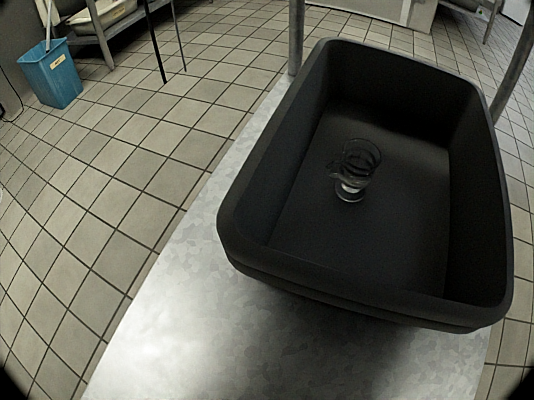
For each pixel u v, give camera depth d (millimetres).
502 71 1457
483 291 285
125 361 378
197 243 515
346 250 452
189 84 1232
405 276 418
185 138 1025
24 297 643
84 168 960
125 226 815
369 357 384
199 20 1720
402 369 363
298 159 521
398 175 538
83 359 560
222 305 447
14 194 895
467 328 257
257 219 392
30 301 639
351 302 295
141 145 1015
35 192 898
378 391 346
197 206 562
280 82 798
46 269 713
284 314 437
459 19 2056
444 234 456
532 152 980
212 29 1602
